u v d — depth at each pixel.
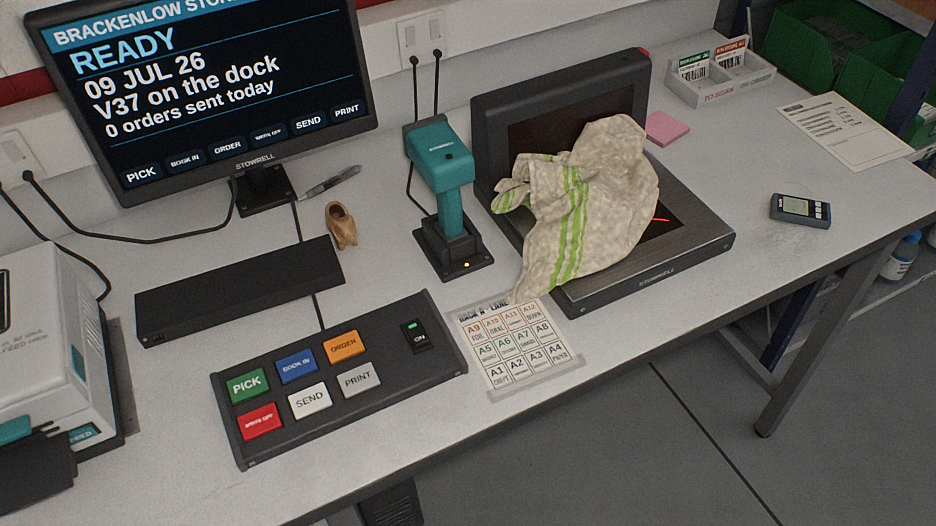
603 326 0.932
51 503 0.779
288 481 0.792
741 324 1.871
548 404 0.865
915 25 1.118
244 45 0.830
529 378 0.879
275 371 0.861
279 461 0.810
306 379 0.856
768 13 1.558
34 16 0.715
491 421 0.838
